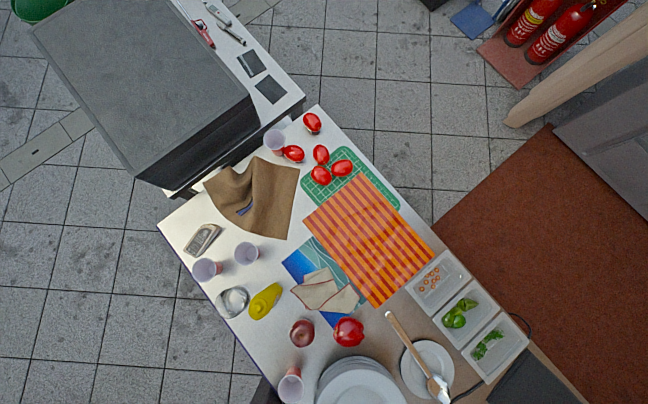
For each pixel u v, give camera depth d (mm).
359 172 940
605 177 1782
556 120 1939
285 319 850
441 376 815
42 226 1779
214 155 923
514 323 851
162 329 1662
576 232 1782
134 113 776
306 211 915
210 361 1630
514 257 1749
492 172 1856
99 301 1692
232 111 797
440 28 2078
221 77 799
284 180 926
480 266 1738
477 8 2104
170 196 924
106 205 1806
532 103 1624
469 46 2050
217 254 887
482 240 1768
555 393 808
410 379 809
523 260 1745
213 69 804
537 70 1991
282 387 753
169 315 1678
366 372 719
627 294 1709
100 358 1630
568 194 1830
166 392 1597
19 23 2071
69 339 1649
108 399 1588
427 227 907
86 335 1654
